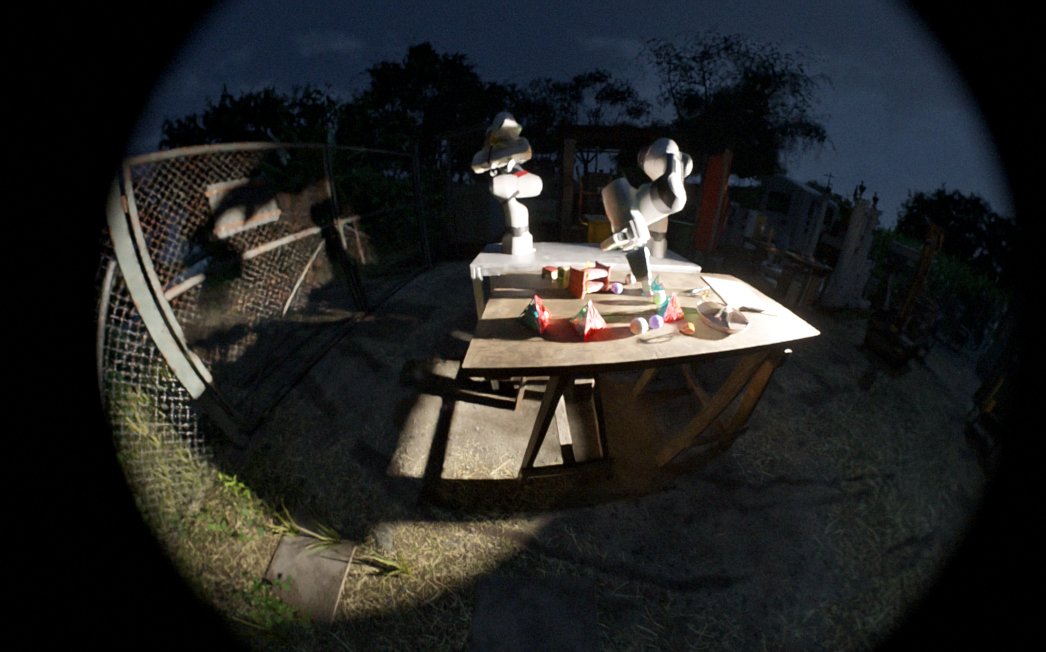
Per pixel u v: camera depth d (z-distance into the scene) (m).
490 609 0.399
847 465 0.637
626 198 0.518
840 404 1.038
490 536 0.655
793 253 2.034
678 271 1.078
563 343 0.520
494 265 0.975
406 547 0.539
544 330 0.564
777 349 0.559
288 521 0.398
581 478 0.913
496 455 0.996
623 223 0.529
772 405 1.183
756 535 0.546
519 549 0.622
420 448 0.964
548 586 0.496
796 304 1.900
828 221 4.439
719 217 2.011
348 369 1.363
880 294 2.627
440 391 1.324
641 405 1.297
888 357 1.255
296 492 0.533
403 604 0.338
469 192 3.342
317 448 0.782
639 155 0.768
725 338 0.543
